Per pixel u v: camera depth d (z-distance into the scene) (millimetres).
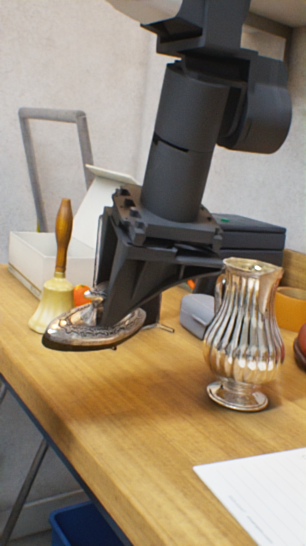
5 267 1111
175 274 511
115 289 494
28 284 979
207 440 552
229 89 482
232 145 490
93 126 1721
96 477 492
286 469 515
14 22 1528
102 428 545
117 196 512
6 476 1772
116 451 508
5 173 1591
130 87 1769
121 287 503
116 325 538
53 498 1875
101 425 550
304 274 1219
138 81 1782
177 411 604
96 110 1717
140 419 574
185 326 884
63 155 1682
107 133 1753
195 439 550
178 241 495
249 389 637
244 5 444
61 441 555
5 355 698
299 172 1255
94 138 1730
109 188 1083
